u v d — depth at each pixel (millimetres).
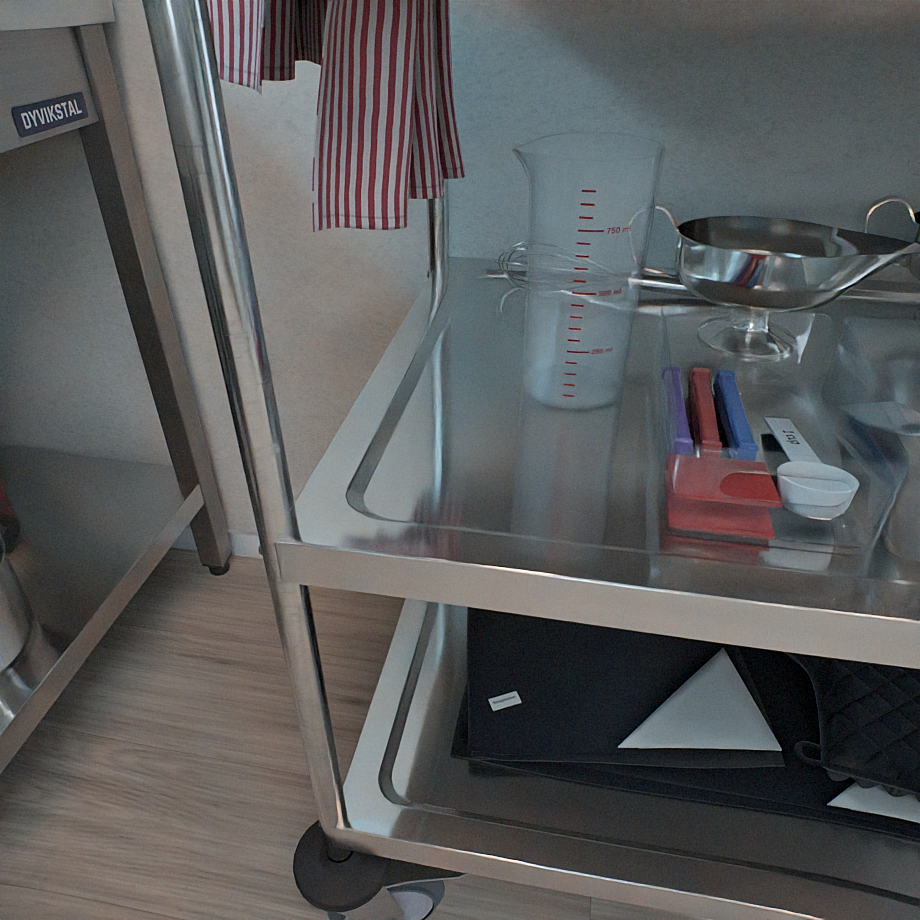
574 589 412
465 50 770
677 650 773
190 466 1102
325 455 511
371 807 643
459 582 427
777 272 582
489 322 711
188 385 1056
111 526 1038
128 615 1172
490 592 427
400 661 774
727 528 442
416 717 726
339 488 479
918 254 647
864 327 689
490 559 421
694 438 523
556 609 424
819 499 431
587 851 609
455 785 667
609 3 720
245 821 890
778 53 716
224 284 344
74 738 987
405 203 463
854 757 625
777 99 739
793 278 583
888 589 398
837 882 589
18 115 705
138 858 853
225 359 369
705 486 445
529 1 732
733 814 640
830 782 658
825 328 688
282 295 980
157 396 1036
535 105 787
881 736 634
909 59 701
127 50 835
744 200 801
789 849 614
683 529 452
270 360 1045
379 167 444
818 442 530
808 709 723
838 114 736
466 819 634
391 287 942
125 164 863
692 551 435
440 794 660
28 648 855
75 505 1079
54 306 1064
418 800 656
